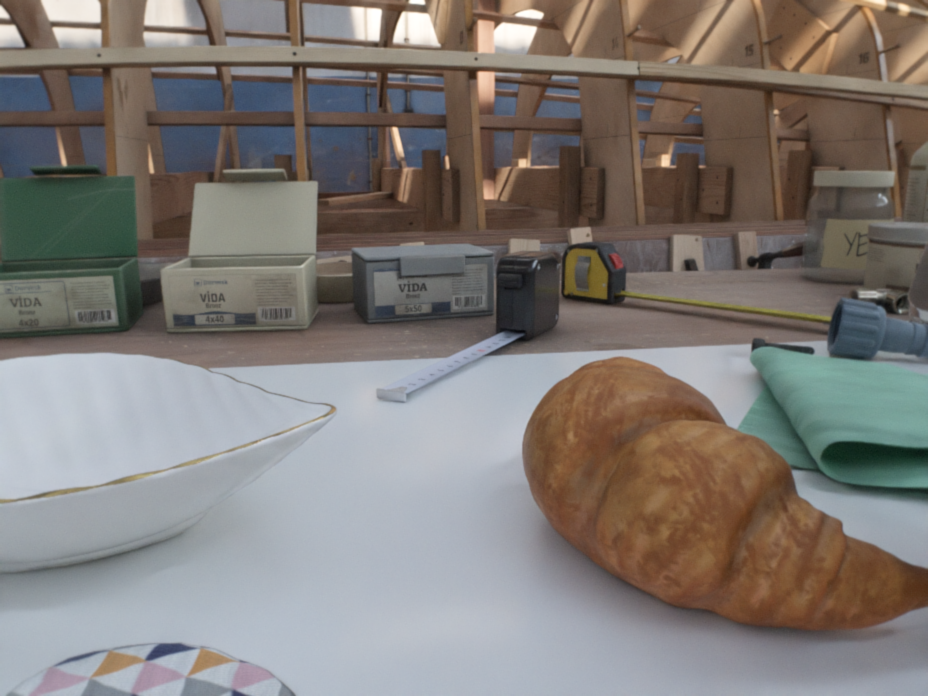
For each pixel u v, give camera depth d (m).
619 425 0.200
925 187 0.730
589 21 2.092
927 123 2.456
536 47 3.970
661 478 0.177
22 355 0.460
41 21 3.484
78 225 0.570
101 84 5.010
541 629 0.183
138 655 0.170
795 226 1.932
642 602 0.194
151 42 4.993
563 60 1.772
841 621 0.170
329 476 0.275
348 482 0.269
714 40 2.214
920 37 2.459
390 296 0.542
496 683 0.164
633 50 3.738
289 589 0.201
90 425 0.269
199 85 5.106
